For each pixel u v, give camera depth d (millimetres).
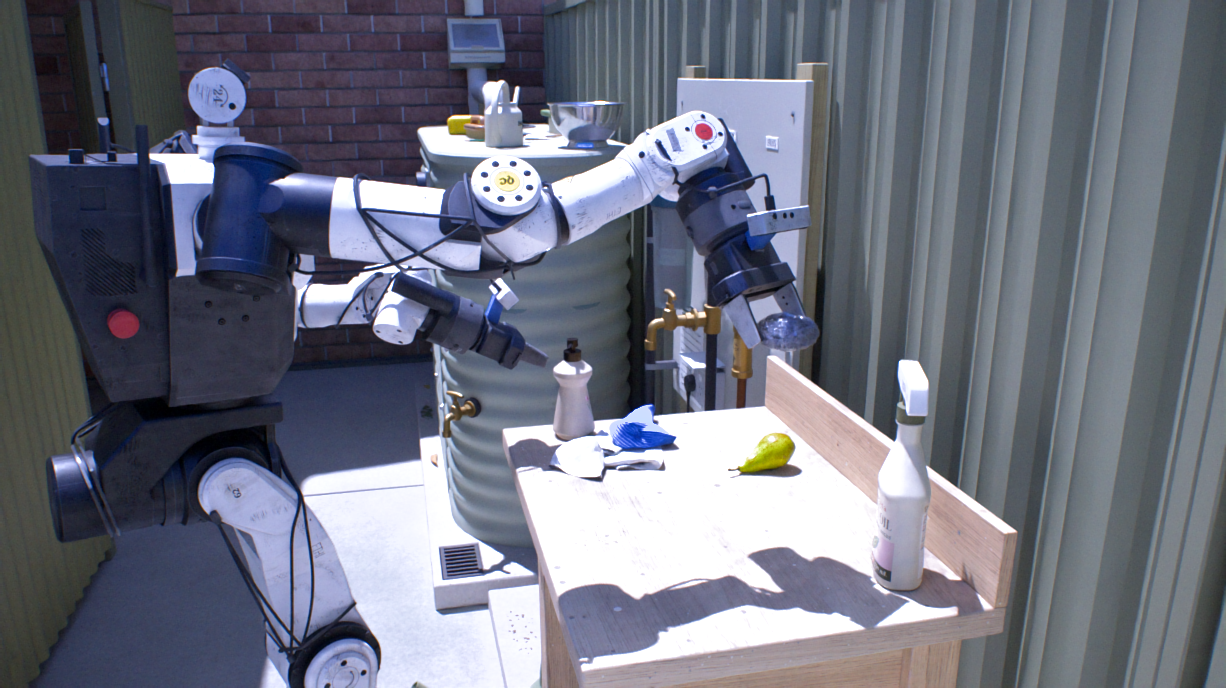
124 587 2795
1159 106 978
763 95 1867
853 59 1646
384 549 3034
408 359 5005
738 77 2187
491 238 1073
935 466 1472
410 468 3660
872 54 1601
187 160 1155
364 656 1406
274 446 1307
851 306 1752
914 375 1107
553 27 4602
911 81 1477
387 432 4029
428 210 1027
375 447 3866
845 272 1753
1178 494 976
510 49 4678
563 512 1365
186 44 4331
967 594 1145
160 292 1111
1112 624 1127
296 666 1371
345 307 1513
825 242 1838
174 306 1104
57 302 2621
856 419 1446
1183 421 1006
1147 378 1039
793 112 1730
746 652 1045
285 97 4495
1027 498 1279
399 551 3021
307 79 4497
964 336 1402
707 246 1158
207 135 1176
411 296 1452
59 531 1151
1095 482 1113
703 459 1552
